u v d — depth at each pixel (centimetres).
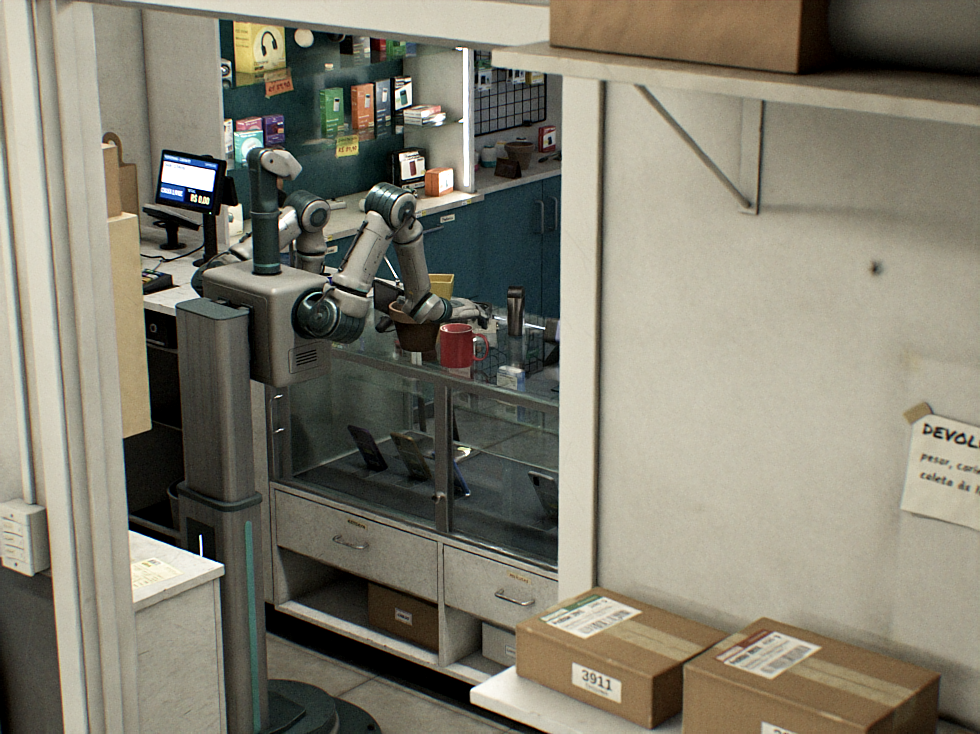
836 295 211.5
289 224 455.4
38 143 293.9
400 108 690.2
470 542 472.8
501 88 746.4
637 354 231.3
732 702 205.2
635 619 225.5
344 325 418.5
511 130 756.5
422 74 694.0
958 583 210.9
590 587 244.1
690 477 230.8
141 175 617.3
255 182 424.2
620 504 239.0
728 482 227.4
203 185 547.8
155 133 614.2
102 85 598.1
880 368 210.3
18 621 332.8
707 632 222.2
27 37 288.7
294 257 568.7
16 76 292.8
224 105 636.7
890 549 215.4
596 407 236.6
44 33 289.8
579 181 228.7
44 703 334.0
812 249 211.9
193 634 366.4
